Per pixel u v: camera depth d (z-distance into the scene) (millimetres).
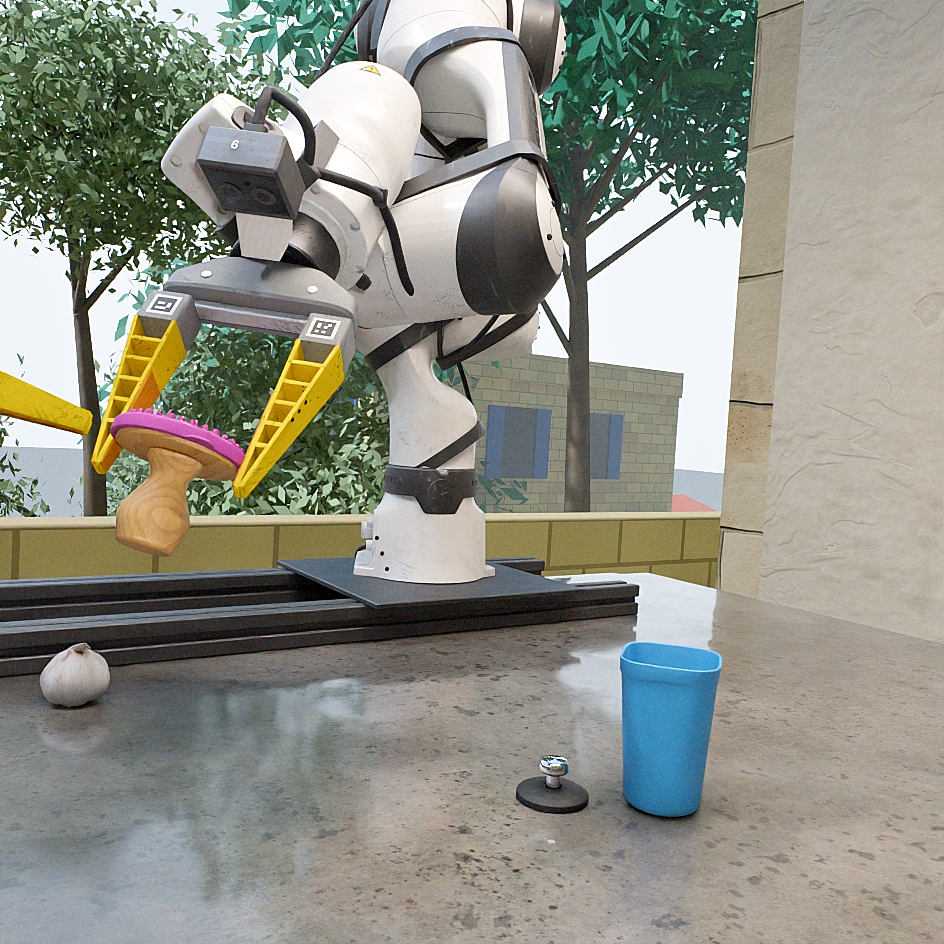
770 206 1882
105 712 690
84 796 540
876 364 1670
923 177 1599
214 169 438
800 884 483
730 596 1362
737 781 624
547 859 495
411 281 610
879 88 1675
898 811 589
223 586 1074
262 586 1110
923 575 1586
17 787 548
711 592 1388
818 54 1789
